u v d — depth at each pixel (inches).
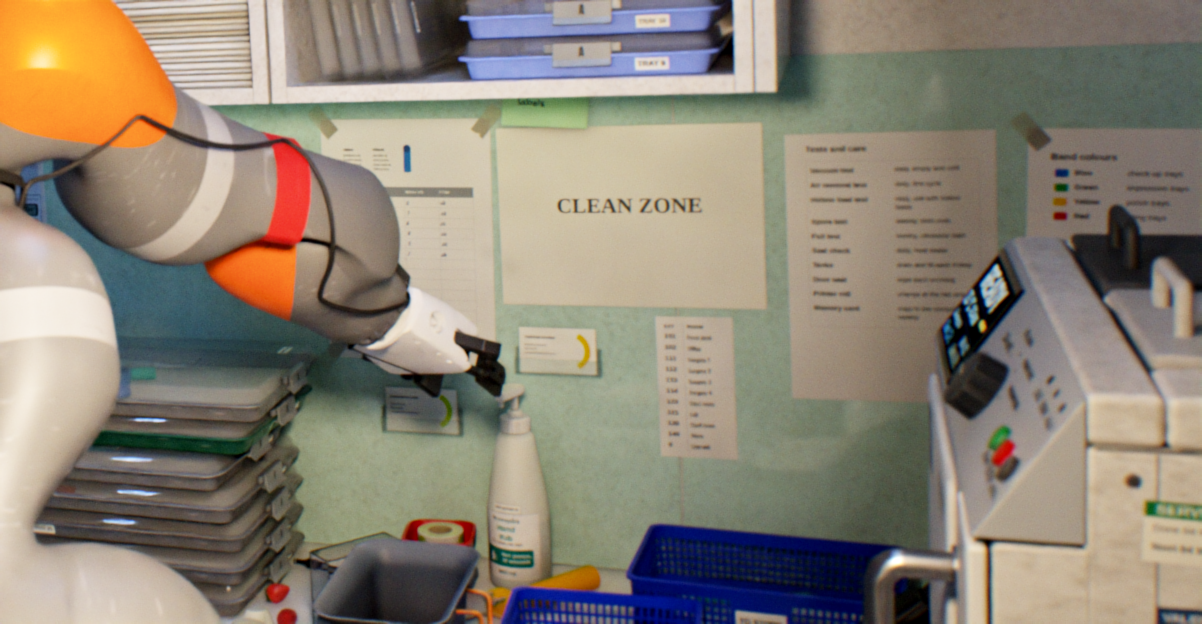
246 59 67.25
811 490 74.03
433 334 60.68
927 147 70.31
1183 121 66.53
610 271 76.12
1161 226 67.22
